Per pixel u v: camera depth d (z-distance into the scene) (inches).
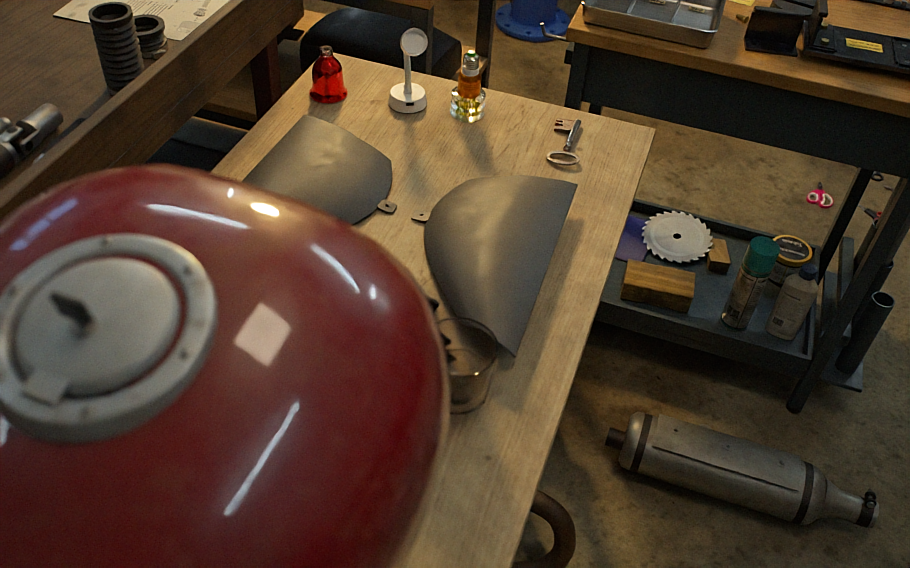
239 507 22.78
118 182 28.47
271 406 23.82
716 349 78.14
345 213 48.99
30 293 24.97
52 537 21.99
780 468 69.63
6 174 44.39
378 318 26.75
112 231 26.48
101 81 50.98
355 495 24.58
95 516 22.08
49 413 22.47
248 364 24.10
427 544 35.50
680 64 60.68
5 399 22.73
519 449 39.07
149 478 22.38
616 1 64.75
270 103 64.49
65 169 41.96
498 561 35.12
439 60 75.67
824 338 73.06
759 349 76.29
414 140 55.57
